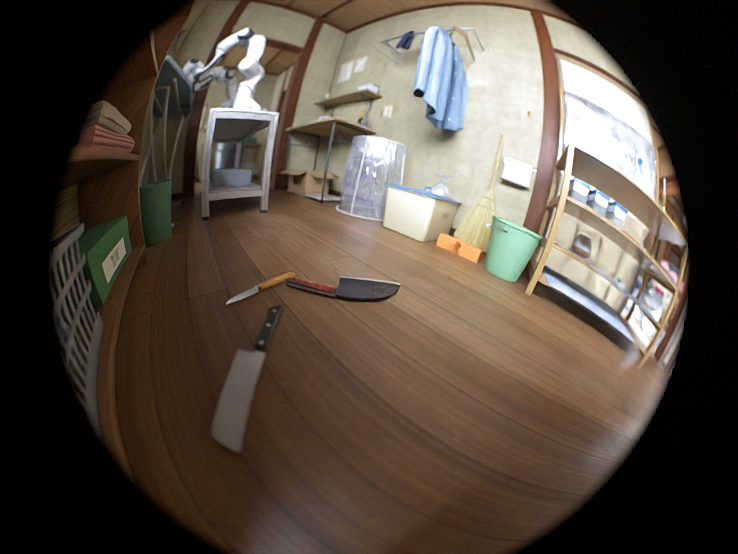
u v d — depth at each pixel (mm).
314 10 789
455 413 235
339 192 2014
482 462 151
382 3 695
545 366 320
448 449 179
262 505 75
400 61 1136
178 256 453
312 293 461
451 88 867
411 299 517
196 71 448
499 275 792
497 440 180
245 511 57
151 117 324
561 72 368
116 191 193
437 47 584
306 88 1567
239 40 432
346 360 310
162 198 436
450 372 313
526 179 850
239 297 374
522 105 720
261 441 154
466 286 648
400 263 719
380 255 752
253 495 83
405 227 1068
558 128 609
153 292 289
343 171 1913
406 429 210
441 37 542
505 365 331
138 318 209
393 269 662
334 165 1982
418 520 83
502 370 318
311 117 1828
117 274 191
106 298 130
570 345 389
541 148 750
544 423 184
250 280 450
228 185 921
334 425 204
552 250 896
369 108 1505
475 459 158
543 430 171
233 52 1281
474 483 122
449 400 258
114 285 166
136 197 269
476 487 115
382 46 1161
